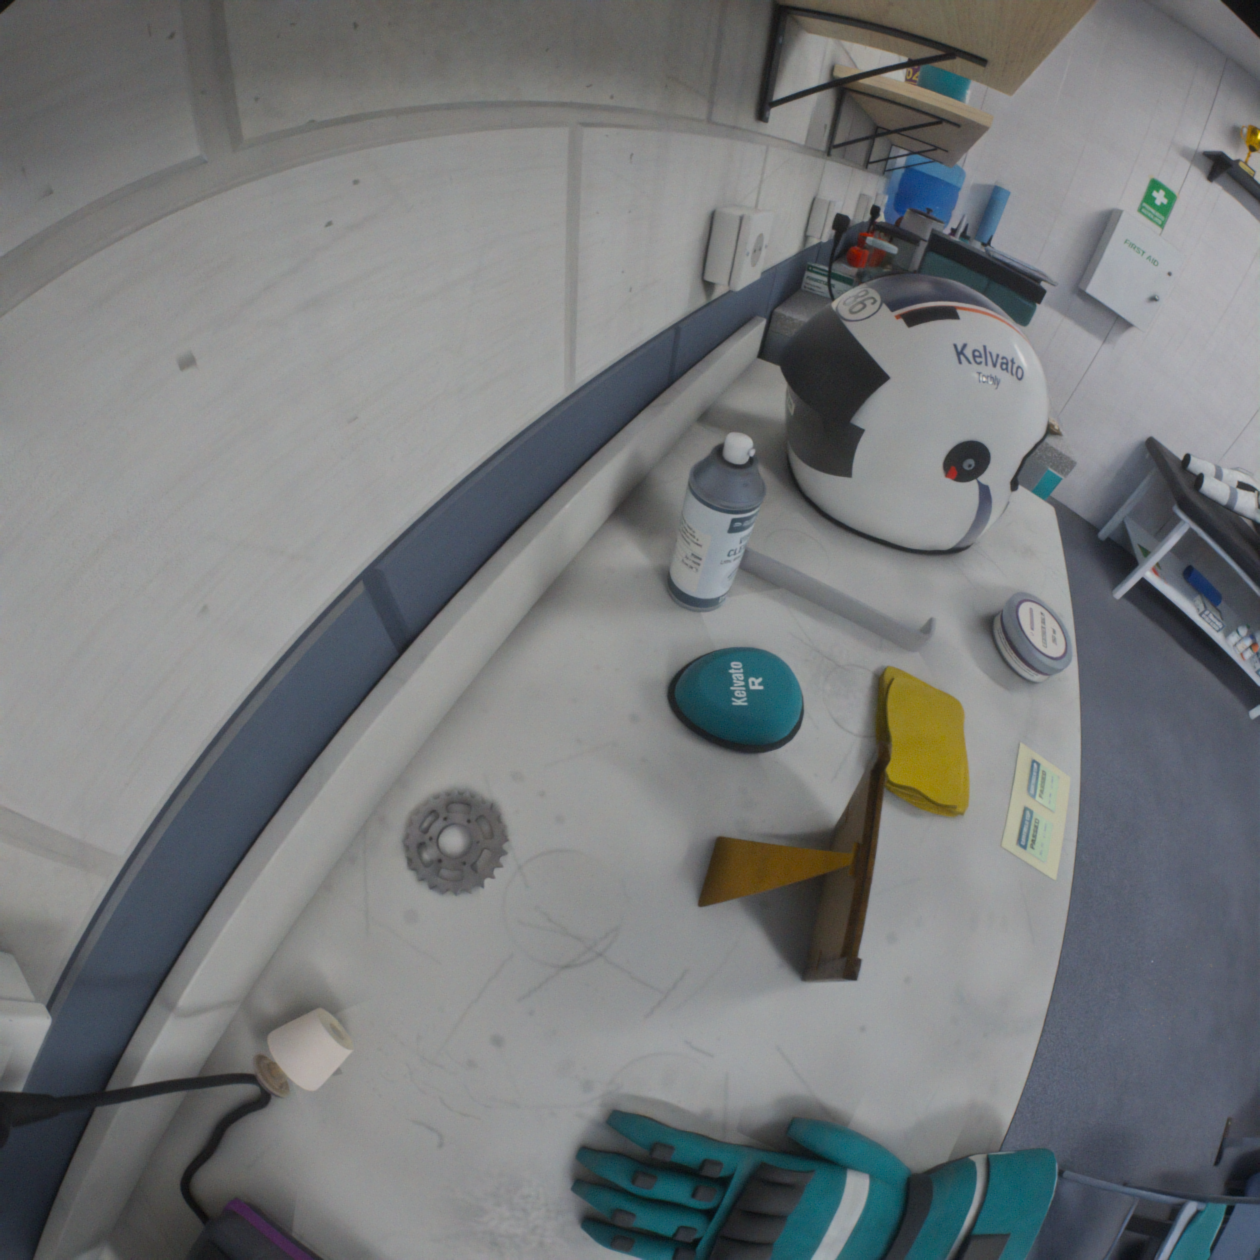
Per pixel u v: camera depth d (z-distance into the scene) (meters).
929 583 0.466
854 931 0.186
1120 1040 0.786
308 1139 0.191
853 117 0.564
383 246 0.147
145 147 0.051
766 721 0.347
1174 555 1.762
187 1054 0.183
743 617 0.423
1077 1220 0.464
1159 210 0.769
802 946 0.287
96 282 0.066
